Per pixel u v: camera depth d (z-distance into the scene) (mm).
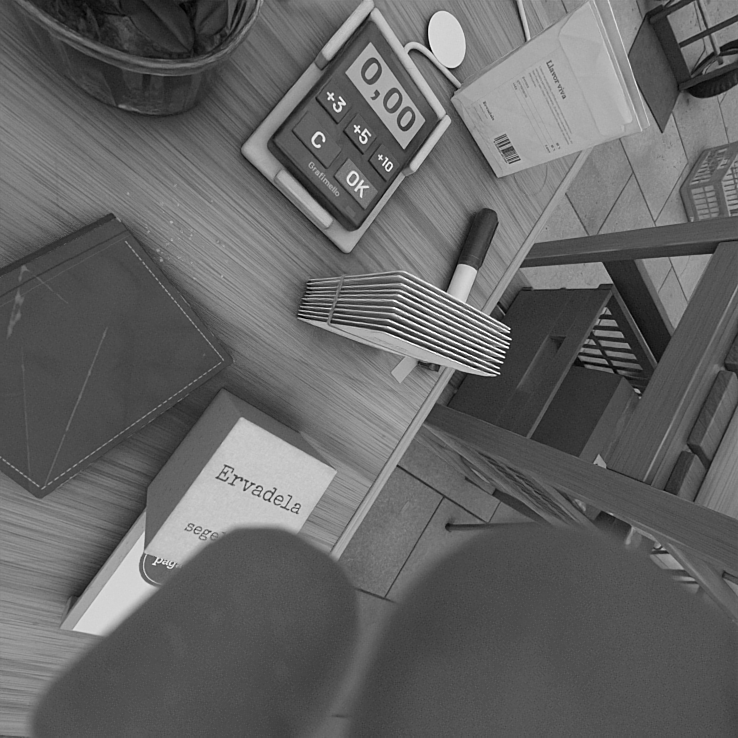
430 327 168
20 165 173
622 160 1610
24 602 199
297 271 245
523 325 631
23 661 203
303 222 242
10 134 170
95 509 209
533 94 237
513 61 229
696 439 332
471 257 297
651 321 591
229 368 233
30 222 178
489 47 294
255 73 216
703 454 338
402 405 305
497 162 302
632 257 482
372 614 1292
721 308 359
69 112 179
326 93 212
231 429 176
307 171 215
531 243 352
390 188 259
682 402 337
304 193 224
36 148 175
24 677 204
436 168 287
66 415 182
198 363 208
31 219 178
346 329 193
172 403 205
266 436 185
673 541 287
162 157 200
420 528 1343
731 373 342
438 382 321
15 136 171
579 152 366
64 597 208
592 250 514
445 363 194
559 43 205
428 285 161
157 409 202
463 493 1429
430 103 252
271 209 231
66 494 201
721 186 1753
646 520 303
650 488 314
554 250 568
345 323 196
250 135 219
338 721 1288
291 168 216
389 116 234
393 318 162
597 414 678
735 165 2155
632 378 726
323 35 231
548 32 205
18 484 191
